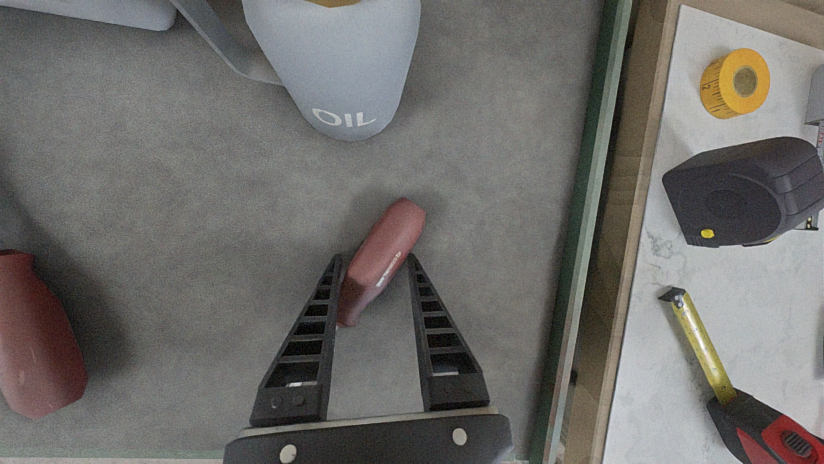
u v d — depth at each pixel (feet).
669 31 0.926
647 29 0.986
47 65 0.577
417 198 0.710
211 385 0.659
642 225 0.947
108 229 0.609
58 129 0.586
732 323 1.023
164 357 0.640
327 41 0.339
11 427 0.601
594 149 0.728
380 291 0.629
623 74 1.241
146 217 0.619
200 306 0.646
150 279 0.627
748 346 1.040
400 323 0.721
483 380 0.446
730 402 0.963
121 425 0.634
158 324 0.635
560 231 0.777
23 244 0.587
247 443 0.350
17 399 0.504
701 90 0.942
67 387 0.540
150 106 0.609
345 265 0.692
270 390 0.407
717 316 1.011
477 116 0.723
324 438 0.357
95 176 0.600
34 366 0.518
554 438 0.746
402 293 0.718
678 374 0.998
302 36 0.337
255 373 0.673
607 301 0.994
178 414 0.651
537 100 0.746
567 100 0.759
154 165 0.616
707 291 0.998
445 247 0.729
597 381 0.989
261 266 0.662
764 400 1.067
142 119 0.608
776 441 0.858
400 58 0.407
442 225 0.724
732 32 0.955
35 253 0.591
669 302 0.975
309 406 0.397
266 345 0.673
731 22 0.952
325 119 0.533
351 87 0.403
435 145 0.710
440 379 0.440
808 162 0.687
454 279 0.737
